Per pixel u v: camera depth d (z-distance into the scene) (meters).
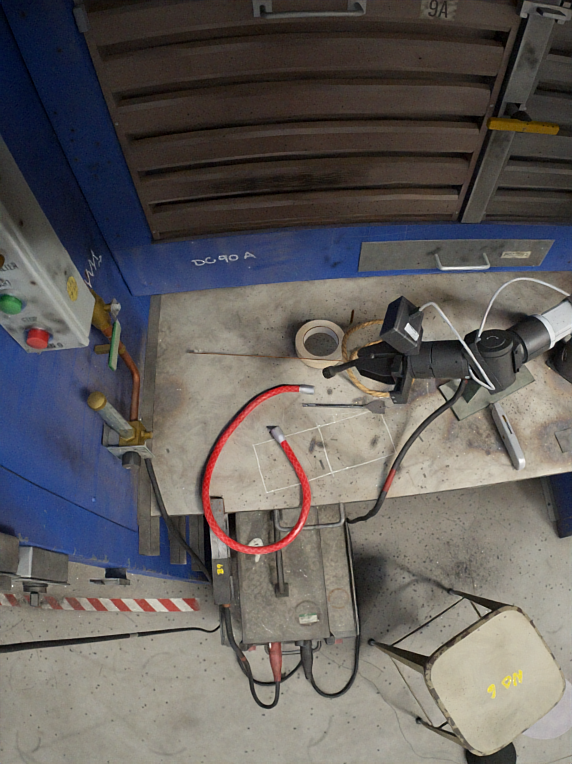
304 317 1.084
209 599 1.614
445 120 0.673
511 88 0.565
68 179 0.639
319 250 0.875
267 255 0.876
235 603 1.303
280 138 0.657
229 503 0.889
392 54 0.534
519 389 0.988
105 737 1.358
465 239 0.864
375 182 0.749
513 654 0.982
